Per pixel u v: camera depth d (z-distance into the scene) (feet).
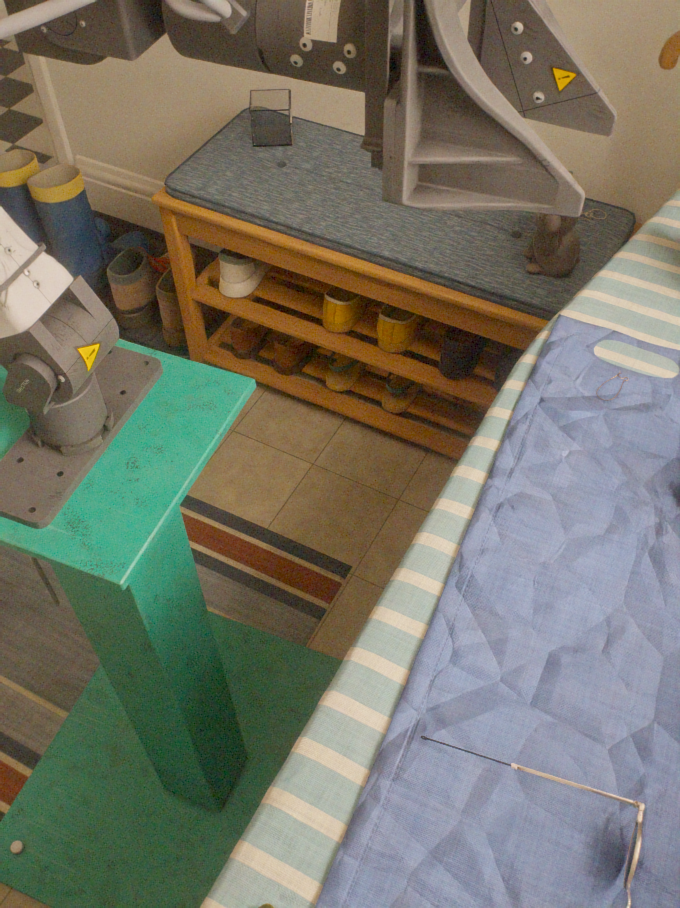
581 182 5.457
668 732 1.849
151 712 3.727
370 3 1.162
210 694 3.872
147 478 2.448
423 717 1.873
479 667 1.945
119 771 4.706
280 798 1.782
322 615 5.338
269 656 5.120
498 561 2.117
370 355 5.667
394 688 1.925
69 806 4.594
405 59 1.123
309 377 6.618
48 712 4.962
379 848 1.707
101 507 2.387
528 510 2.211
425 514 5.810
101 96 6.934
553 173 1.233
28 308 2.079
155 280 6.910
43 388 2.180
